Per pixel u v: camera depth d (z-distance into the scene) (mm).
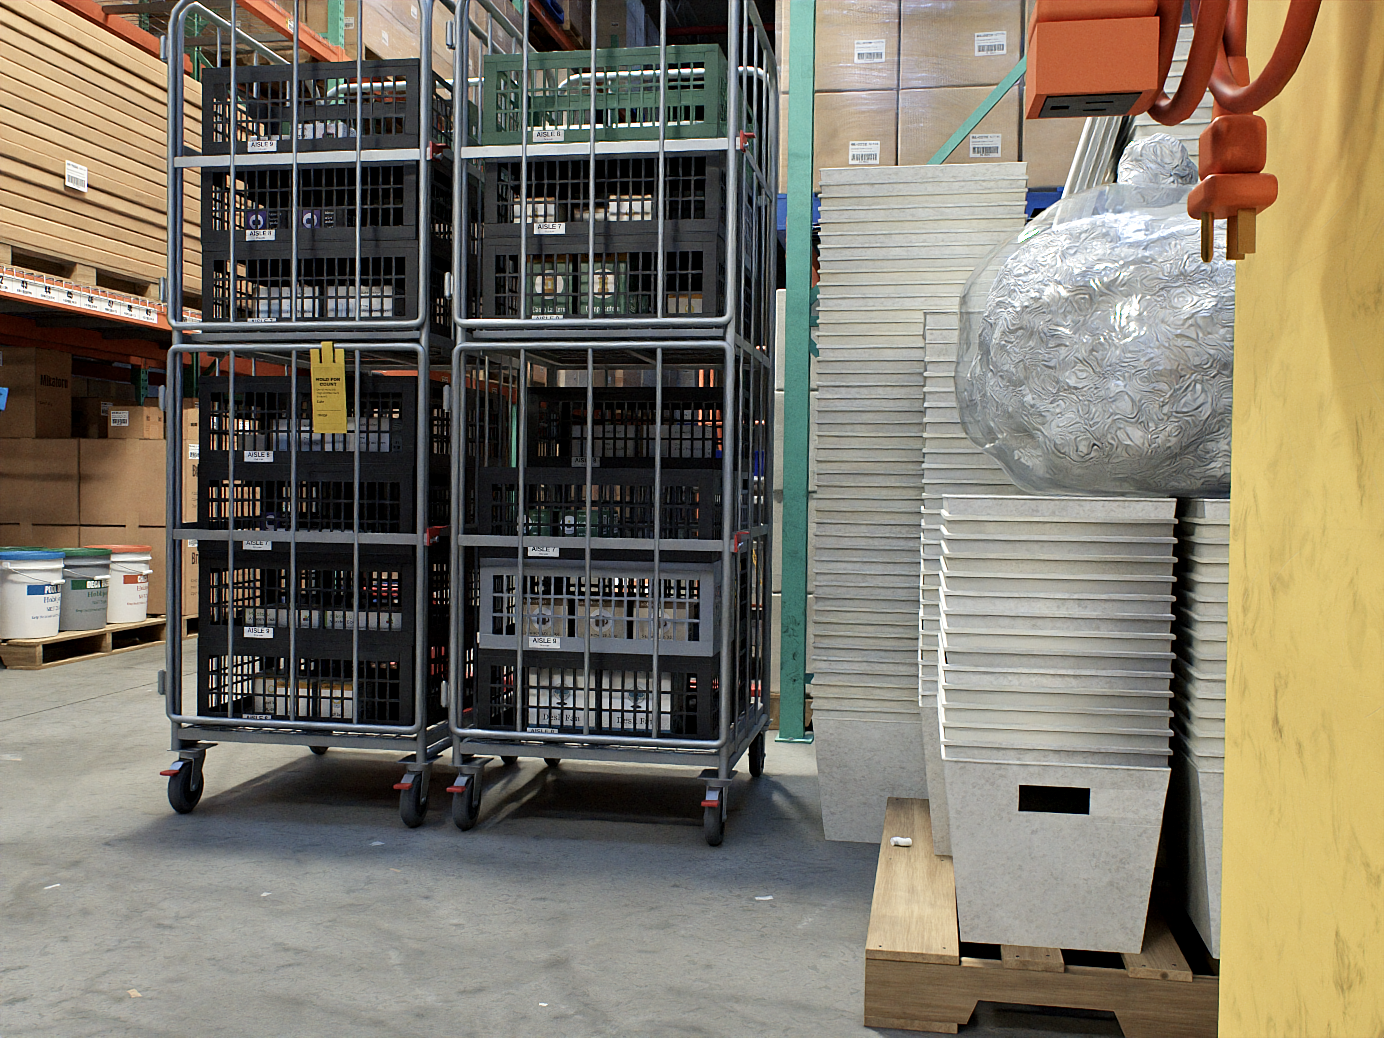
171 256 3232
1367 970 414
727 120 3008
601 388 3481
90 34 6096
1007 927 2058
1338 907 444
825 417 3067
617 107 3102
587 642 3069
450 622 3126
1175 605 2181
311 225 3245
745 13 3184
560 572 3139
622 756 3083
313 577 3618
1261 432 560
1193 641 2057
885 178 3028
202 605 3304
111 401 7558
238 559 3285
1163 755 1987
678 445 3525
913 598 3032
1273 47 551
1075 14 423
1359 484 430
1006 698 2024
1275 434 537
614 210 3173
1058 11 423
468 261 3554
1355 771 429
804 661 4322
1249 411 582
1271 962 529
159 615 6926
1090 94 428
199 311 7022
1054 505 2005
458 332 3127
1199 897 2087
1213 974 2245
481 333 3161
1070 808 2433
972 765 2034
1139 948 2027
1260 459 561
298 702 3266
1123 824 2006
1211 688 1978
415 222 3195
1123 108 447
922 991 2026
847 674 3070
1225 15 424
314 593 3694
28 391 6973
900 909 2226
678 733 3256
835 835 3112
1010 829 2037
